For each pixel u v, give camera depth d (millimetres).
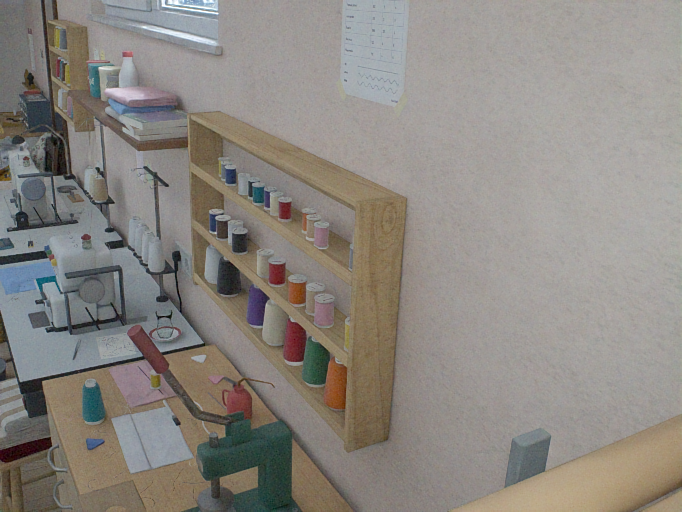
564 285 916
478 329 1084
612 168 822
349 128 1329
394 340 1290
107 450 1648
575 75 849
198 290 2314
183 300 2487
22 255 2884
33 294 2521
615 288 844
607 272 852
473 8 986
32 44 4951
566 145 878
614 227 833
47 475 2467
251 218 1820
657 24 742
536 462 512
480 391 1102
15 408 2154
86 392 1707
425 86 1108
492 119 988
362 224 1166
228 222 1786
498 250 1018
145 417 1778
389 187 1240
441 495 1241
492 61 970
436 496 1255
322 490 1553
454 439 1182
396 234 1209
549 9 868
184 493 1523
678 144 743
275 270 1552
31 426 2151
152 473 1579
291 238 1399
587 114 842
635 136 788
